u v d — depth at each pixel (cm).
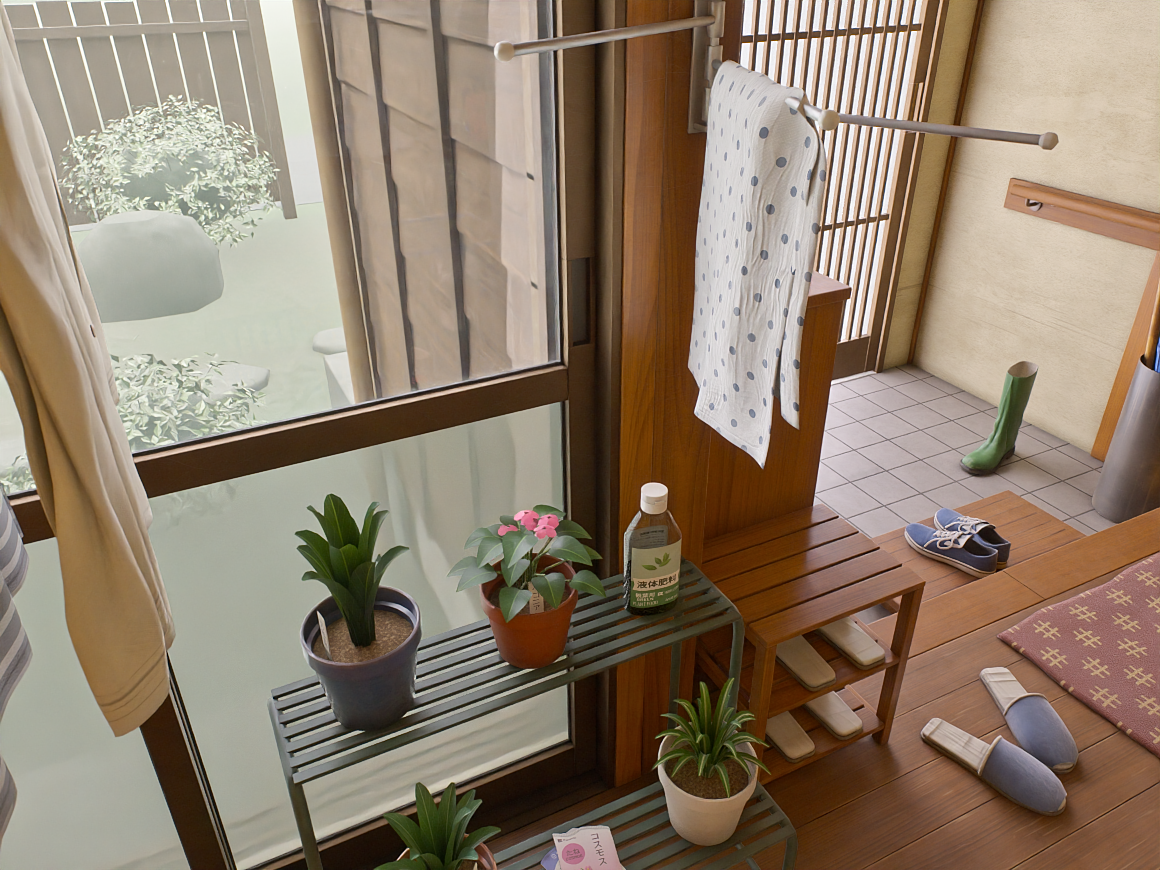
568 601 115.8
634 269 120.2
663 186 117.0
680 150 115.7
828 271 340.8
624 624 128.5
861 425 337.8
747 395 101.1
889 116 323.2
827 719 175.5
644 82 108.7
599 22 107.2
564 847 127.7
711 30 107.2
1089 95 288.8
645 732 168.7
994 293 339.0
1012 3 305.7
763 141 86.0
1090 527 278.7
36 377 43.7
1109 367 303.9
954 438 328.5
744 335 97.4
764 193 88.4
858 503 291.4
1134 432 267.3
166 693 58.2
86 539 49.2
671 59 109.4
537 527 113.8
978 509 270.7
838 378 370.1
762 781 165.1
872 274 355.2
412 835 108.5
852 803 168.3
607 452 134.4
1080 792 170.2
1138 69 273.4
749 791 122.6
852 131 319.1
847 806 167.7
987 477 304.7
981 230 337.8
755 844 128.6
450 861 108.7
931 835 162.2
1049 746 174.8
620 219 116.2
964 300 352.5
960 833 162.5
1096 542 239.5
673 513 145.5
